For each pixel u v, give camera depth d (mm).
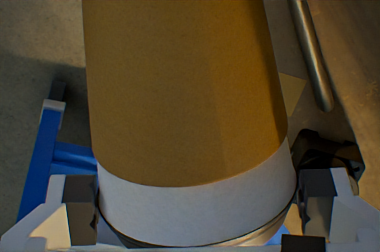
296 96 456
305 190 257
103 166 249
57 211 248
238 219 244
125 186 245
